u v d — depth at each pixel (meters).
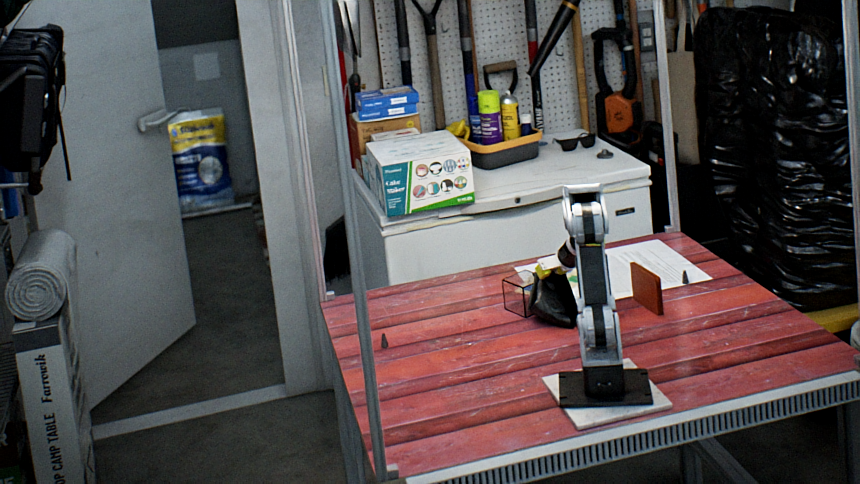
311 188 2.528
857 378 1.943
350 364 2.215
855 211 1.954
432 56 3.569
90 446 3.010
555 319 2.281
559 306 2.306
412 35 3.598
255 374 3.831
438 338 2.294
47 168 3.453
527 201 2.974
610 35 3.639
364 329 1.738
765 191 3.132
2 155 2.739
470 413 1.961
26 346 2.736
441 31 3.623
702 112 3.467
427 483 1.755
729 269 2.497
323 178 3.592
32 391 2.751
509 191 2.995
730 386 1.958
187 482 3.166
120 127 3.832
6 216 3.043
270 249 3.564
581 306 1.966
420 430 1.920
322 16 1.663
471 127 3.362
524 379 2.069
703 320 2.243
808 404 1.922
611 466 3.011
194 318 4.214
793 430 3.094
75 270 2.977
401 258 2.928
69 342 2.887
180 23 5.647
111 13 3.820
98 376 3.636
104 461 3.338
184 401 3.682
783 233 3.061
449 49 3.637
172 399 3.707
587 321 1.938
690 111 3.722
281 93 3.517
